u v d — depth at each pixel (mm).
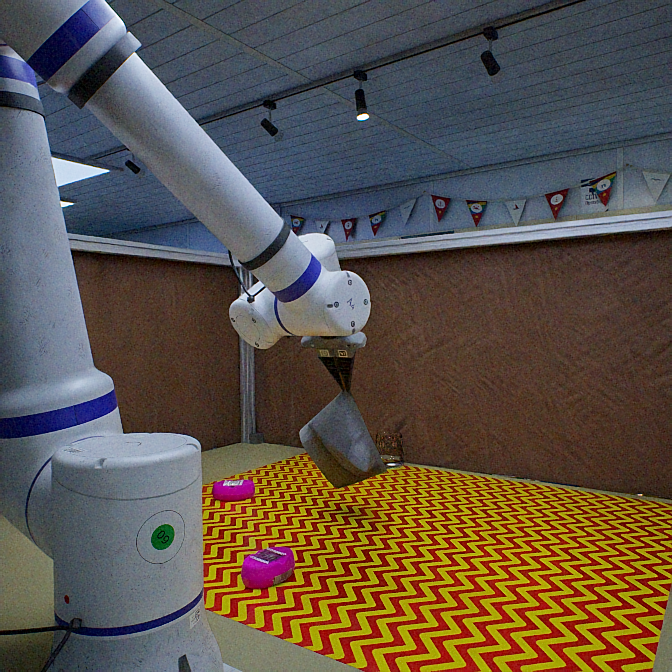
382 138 3224
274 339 961
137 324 1771
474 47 2174
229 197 747
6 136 676
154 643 581
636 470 1429
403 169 3877
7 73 677
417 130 3099
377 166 3794
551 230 1490
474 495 1431
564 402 1525
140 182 4126
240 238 779
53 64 616
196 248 5524
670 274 1379
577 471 1509
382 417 1836
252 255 798
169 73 2360
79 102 653
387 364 1818
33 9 582
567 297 1513
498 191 3778
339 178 4092
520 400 1591
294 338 2035
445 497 1418
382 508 1340
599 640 773
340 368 1202
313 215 4695
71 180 3998
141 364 1783
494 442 1631
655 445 1409
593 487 1476
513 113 2866
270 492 1481
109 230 6138
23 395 697
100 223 5720
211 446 2023
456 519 1258
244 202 761
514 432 1604
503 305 1612
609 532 1168
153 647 580
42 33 595
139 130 678
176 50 2165
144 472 575
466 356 1674
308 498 1425
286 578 966
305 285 841
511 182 3726
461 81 2478
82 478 567
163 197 4613
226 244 797
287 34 2060
